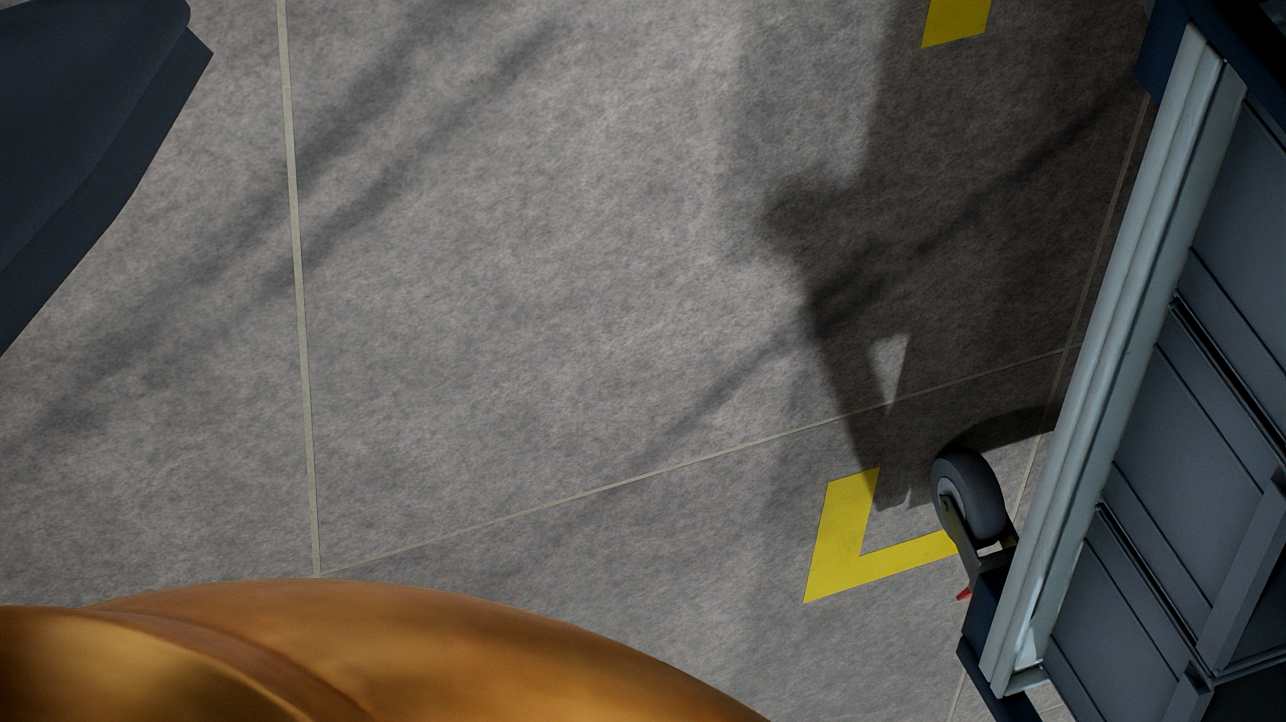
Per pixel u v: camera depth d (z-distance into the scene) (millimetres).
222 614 64
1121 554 1686
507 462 1679
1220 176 1441
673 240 1568
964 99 1582
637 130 1472
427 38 1341
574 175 1479
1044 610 1802
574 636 71
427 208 1447
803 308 1686
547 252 1524
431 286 1503
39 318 1382
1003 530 1883
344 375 1534
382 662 64
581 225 1518
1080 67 1607
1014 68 1579
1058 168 1685
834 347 1739
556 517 1757
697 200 1547
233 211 1381
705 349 1675
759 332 1686
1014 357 1850
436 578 1752
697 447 1764
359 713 61
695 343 1664
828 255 1651
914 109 1568
